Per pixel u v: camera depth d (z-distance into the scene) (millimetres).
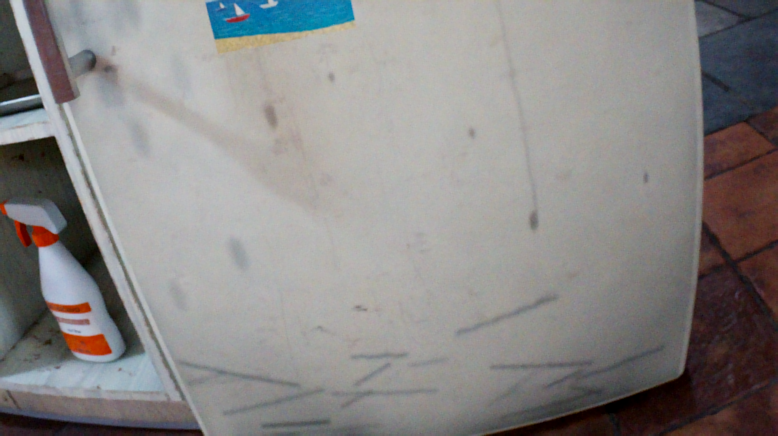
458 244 474
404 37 458
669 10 402
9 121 672
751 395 379
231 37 489
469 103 454
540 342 470
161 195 530
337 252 501
